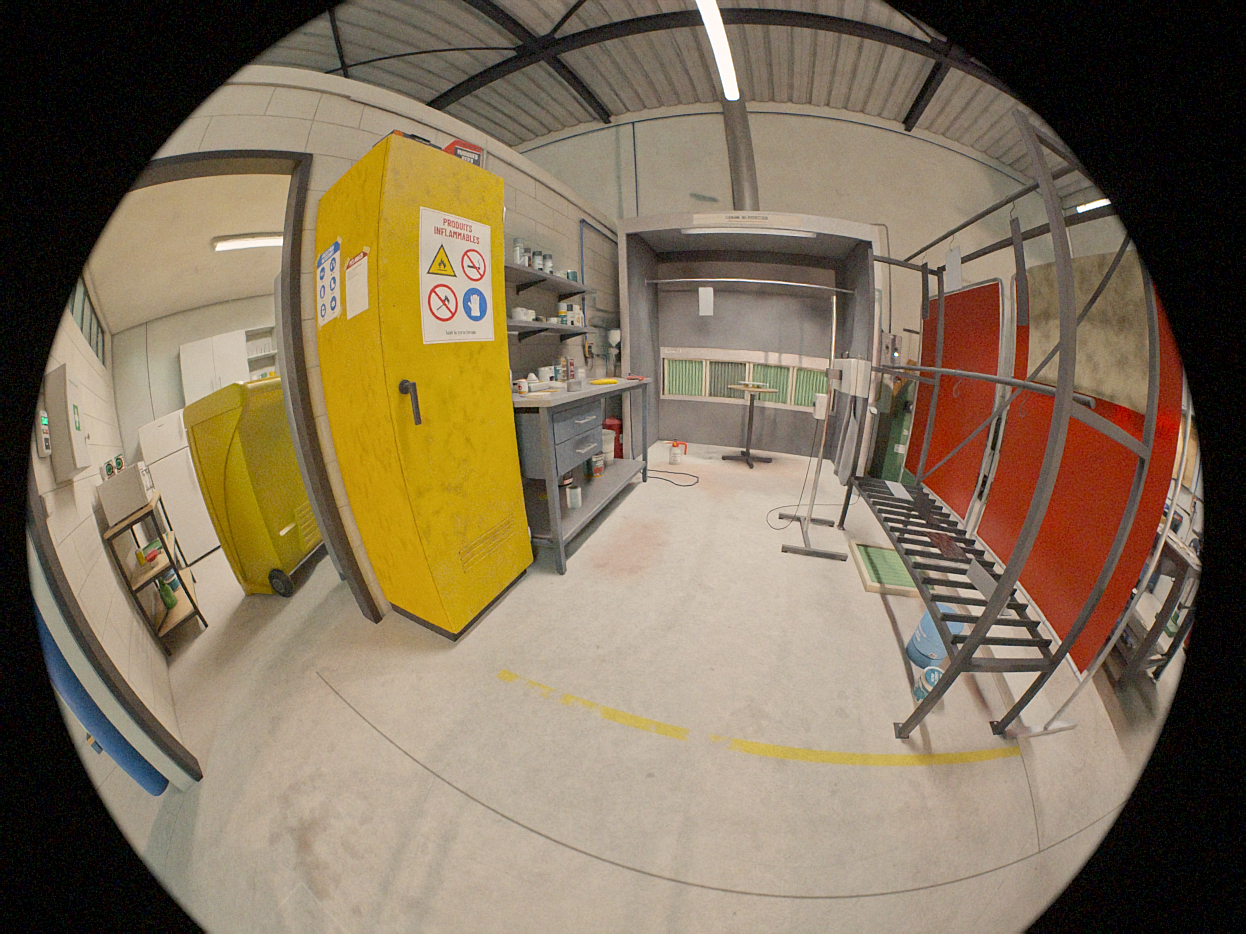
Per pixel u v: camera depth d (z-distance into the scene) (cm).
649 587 168.0
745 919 39.6
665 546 202.9
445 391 105.7
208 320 155.5
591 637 138.1
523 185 164.7
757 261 301.0
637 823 69.2
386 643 128.5
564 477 236.0
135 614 56.6
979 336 120.5
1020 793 33.3
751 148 235.5
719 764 84.3
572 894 50.0
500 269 113.4
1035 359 72.4
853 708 93.2
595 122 283.0
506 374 133.6
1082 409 24.7
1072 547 57.5
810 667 114.2
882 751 74.7
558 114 259.9
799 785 72.8
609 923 42.6
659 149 286.9
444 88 155.0
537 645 133.8
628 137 287.0
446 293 93.9
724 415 396.2
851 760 75.6
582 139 303.6
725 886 49.5
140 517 66.7
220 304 161.8
